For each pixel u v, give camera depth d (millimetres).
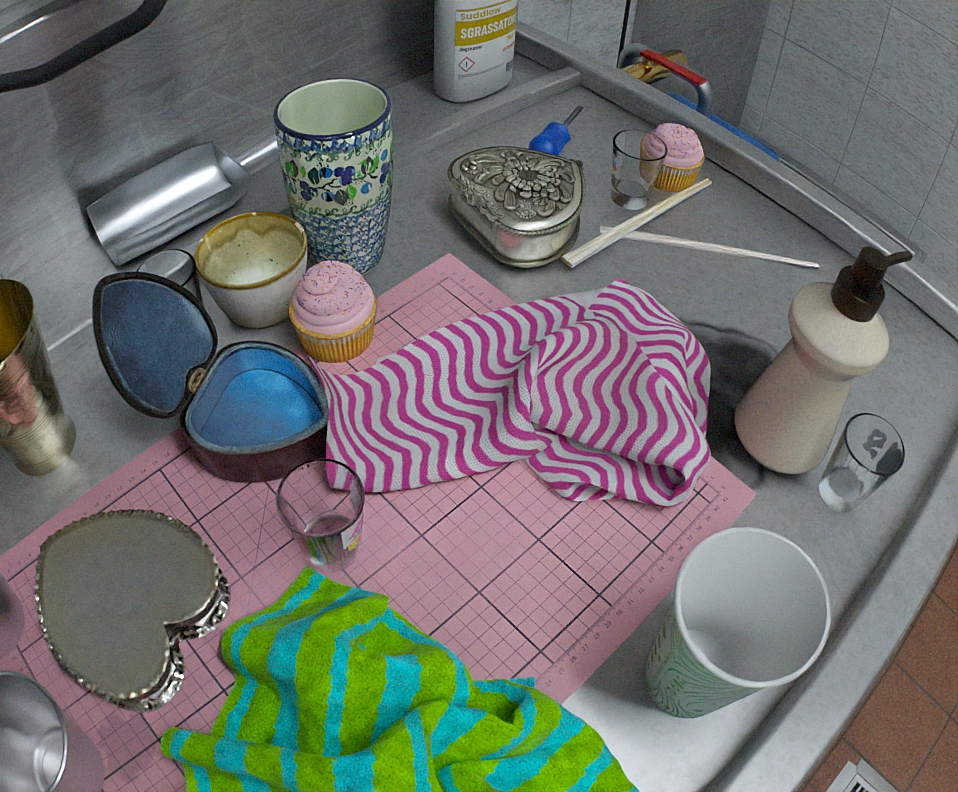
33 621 404
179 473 474
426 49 764
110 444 489
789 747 350
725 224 647
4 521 447
